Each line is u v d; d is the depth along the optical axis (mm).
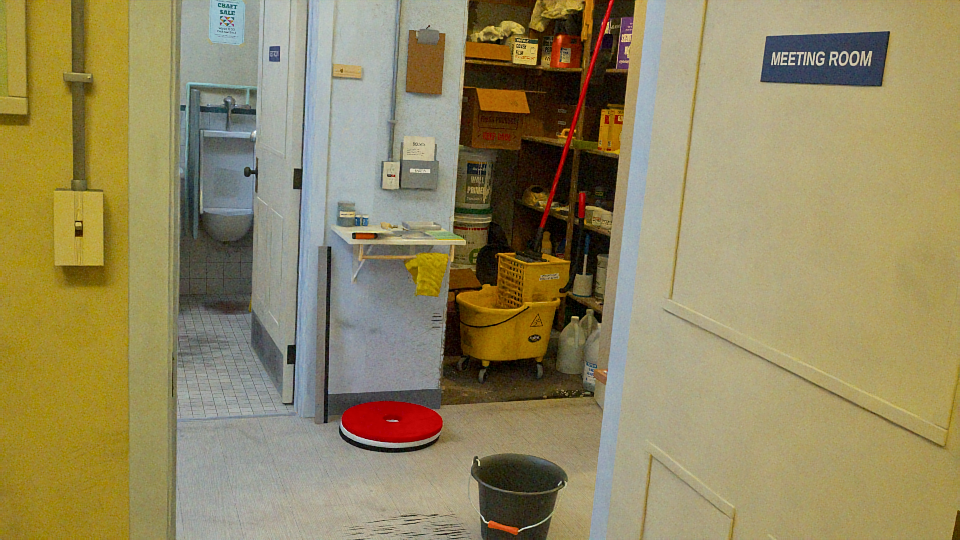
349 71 3737
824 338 1287
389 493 3322
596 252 5684
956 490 1070
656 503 1720
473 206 5506
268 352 4419
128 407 1515
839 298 1259
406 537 3011
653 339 1734
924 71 1119
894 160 1165
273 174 4265
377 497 3283
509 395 4487
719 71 1534
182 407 3995
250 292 6108
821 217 1294
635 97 4068
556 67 5552
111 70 1397
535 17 5580
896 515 1158
